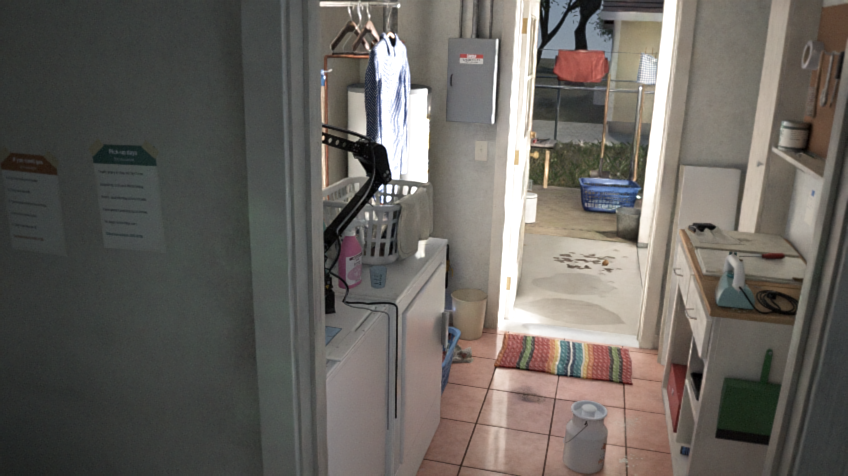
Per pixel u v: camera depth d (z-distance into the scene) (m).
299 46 1.099
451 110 3.769
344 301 2.059
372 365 2.036
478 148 3.893
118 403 1.374
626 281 5.065
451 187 4.005
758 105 3.236
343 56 3.545
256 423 1.293
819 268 0.997
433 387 2.793
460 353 3.733
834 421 0.991
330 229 2.013
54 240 1.300
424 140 3.605
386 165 2.059
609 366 3.701
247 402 1.284
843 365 0.966
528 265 5.368
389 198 3.124
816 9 2.780
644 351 3.909
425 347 2.572
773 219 3.055
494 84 3.678
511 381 3.527
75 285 1.317
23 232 1.315
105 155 1.214
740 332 2.166
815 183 2.689
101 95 1.183
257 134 1.107
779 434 1.082
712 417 2.268
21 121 1.245
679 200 3.615
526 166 4.728
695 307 2.463
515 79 3.791
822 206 0.988
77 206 1.263
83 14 1.149
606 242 6.050
